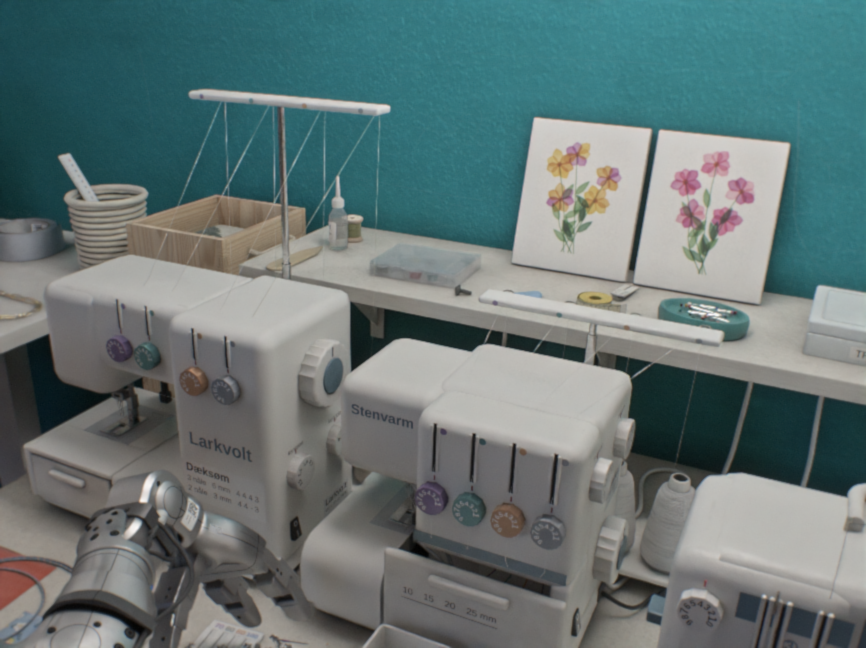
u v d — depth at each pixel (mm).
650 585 953
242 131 1362
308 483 915
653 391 1206
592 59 1087
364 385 804
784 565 522
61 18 1448
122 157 1493
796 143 1016
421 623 810
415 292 1049
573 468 696
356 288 1063
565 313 852
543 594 823
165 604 672
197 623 875
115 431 1054
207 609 895
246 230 1187
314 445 937
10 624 859
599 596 898
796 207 1040
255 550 740
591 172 1108
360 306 1303
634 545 973
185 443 907
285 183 950
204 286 951
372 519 889
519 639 764
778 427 1143
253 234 1202
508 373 825
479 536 760
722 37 1012
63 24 1451
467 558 779
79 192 1322
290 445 890
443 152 1222
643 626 890
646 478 1164
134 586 571
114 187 1356
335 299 931
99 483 972
